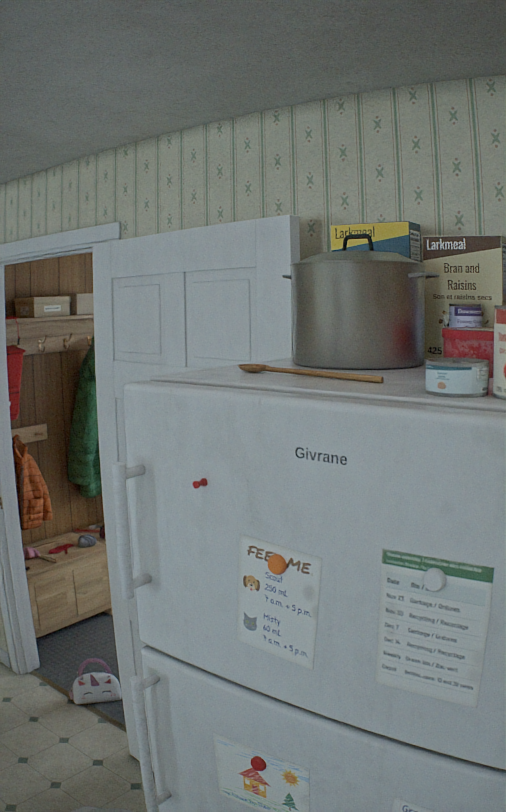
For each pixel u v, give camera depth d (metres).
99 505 4.191
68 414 3.949
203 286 1.799
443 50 1.229
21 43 1.141
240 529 0.959
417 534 0.784
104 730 2.658
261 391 0.947
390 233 1.402
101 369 2.218
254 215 1.840
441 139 1.468
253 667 0.980
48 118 1.722
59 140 1.992
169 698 1.119
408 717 0.816
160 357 1.981
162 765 1.170
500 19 1.025
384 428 0.796
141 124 1.876
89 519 4.132
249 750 1.011
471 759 0.760
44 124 1.781
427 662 0.790
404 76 1.426
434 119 1.470
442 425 0.748
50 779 2.274
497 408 0.767
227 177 1.881
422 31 1.134
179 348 1.899
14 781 2.230
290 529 0.903
